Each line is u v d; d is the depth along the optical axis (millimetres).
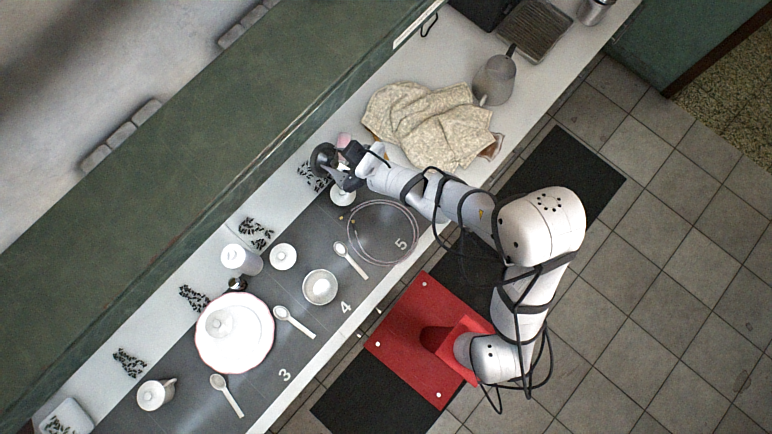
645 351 2075
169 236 507
